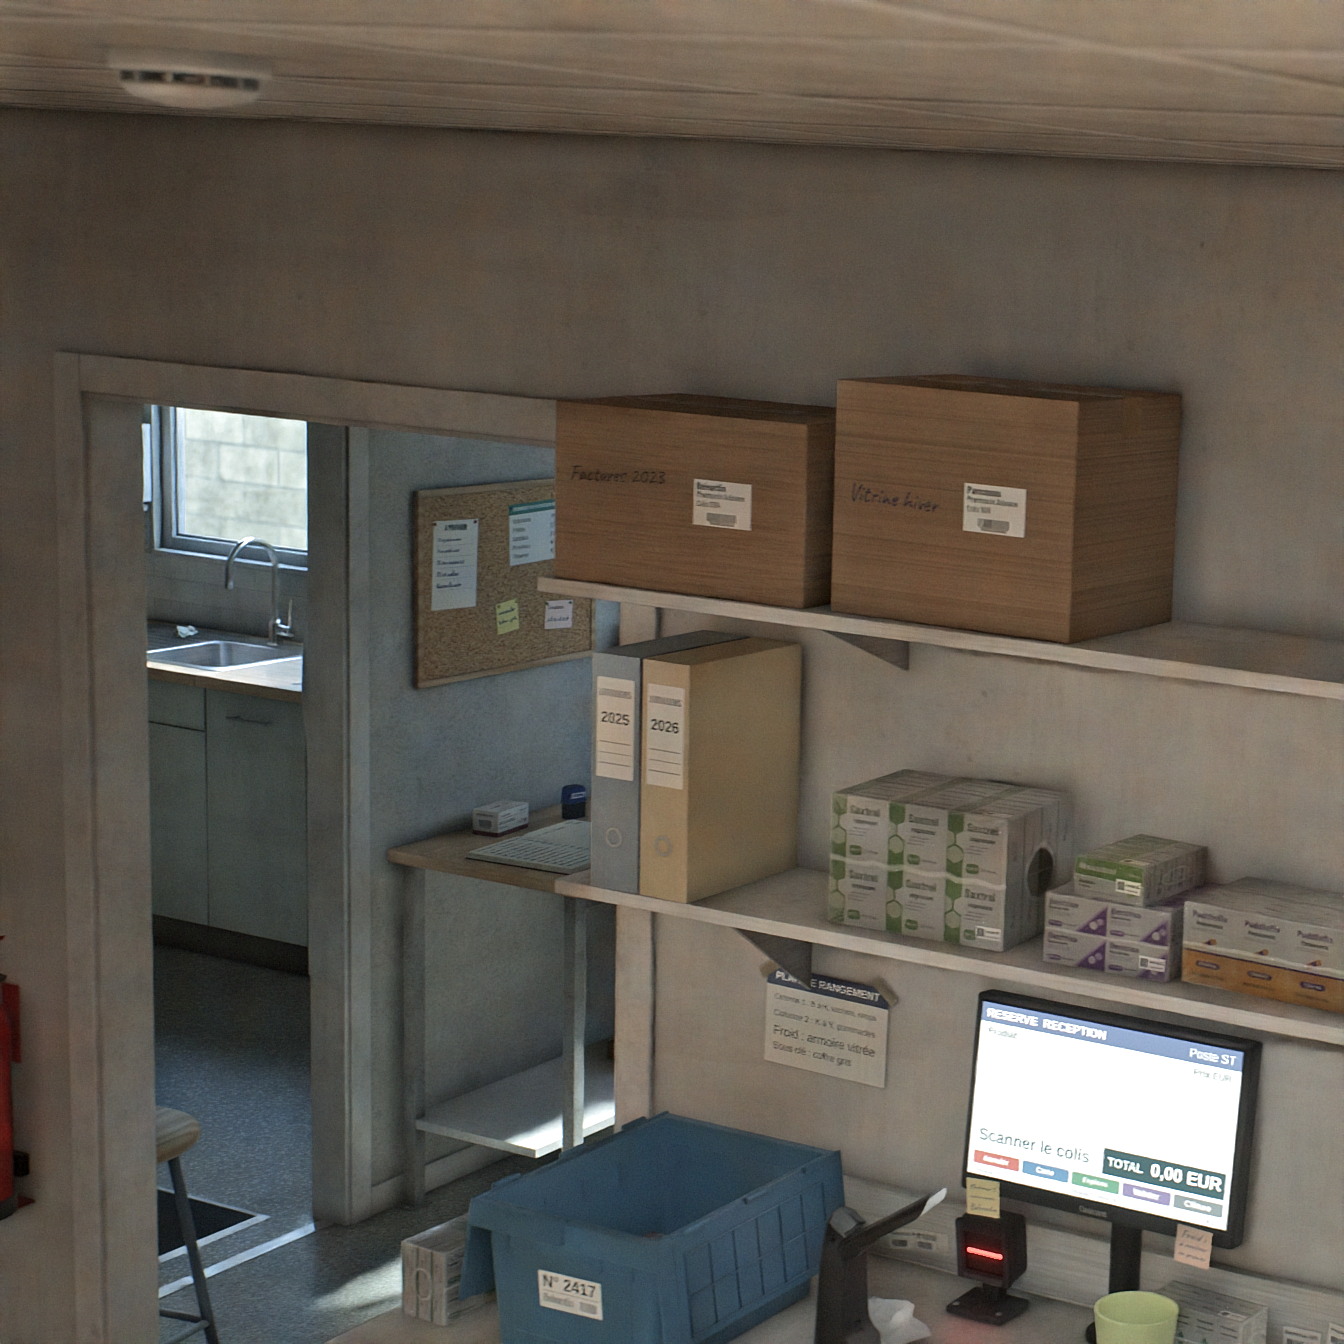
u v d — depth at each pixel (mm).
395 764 6019
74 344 4219
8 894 4451
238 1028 7394
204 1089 6890
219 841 7883
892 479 3275
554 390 3828
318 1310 5591
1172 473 3372
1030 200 3460
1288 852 3427
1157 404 3314
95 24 1523
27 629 4349
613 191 3738
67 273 4205
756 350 3672
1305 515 3354
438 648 6082
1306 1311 3476
